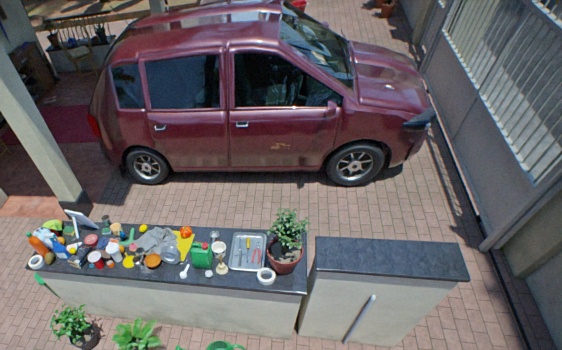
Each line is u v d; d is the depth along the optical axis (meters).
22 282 3.501
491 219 2.787
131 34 3.244
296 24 2.935
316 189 3.567
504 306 2.485
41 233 2.416
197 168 3.740
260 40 2.720
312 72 2.752
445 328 2.464
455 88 3.545
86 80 6.451
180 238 2.375
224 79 2.915
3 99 2.746
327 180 3.621
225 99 3.020
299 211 3.419
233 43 2.756
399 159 3.180
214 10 3.171
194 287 2.223
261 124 3.096
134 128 3.447
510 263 2.654
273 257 1.952
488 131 2.925
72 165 4.702
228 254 2.212
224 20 2.977
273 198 3.599
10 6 5.717
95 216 3.940
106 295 2.652
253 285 2.032
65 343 2.959
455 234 2.932
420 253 1.752
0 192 4.342
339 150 3.187
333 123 2.947
